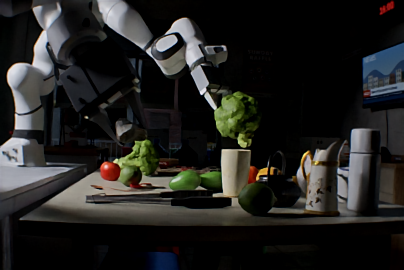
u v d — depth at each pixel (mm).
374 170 764
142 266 1281
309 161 1026
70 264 2392
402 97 2568
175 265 1306
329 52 4037
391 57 2700
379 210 783
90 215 669
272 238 637
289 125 4359
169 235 618
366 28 3276
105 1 1334
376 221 663
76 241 692
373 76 2956
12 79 1341
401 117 2768
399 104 2797
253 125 1093
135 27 1338
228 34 4465
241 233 631
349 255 2662
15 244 2305
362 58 3129
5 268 1630
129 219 654
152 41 1375
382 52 2821
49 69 1469
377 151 766
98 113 564
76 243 692
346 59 3661
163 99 4511
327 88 4084
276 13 4536
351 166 795
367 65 3047
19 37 4192
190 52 1211
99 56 568
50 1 547
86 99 561
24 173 1148
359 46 3392
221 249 1611
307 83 4039
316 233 647
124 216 677
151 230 615
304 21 4576
